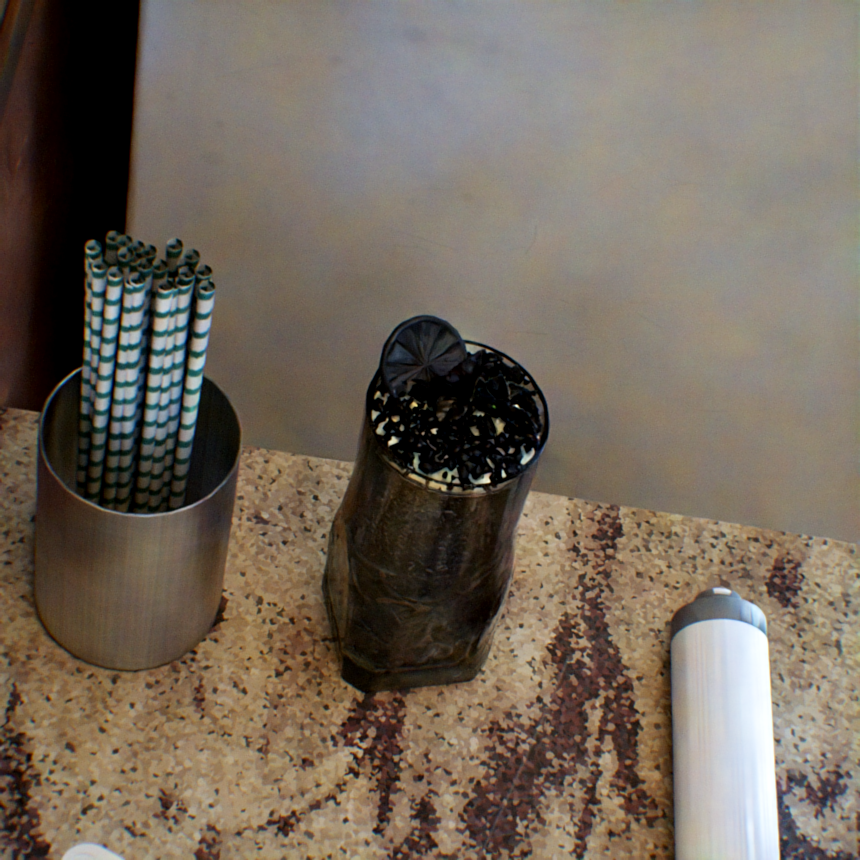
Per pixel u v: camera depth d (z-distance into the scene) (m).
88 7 1.306
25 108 1.104
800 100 1.083
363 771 0.954
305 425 1.311
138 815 0.925
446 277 1.201
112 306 0.837
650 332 1.223
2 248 1.102
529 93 1.093
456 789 0.955
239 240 1.192
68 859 0.888
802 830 0.970
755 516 1.346
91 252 0.832
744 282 1.186
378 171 1.143
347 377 1.274
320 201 1.163
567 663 1.001
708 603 0.983
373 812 0.943
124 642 0.945
